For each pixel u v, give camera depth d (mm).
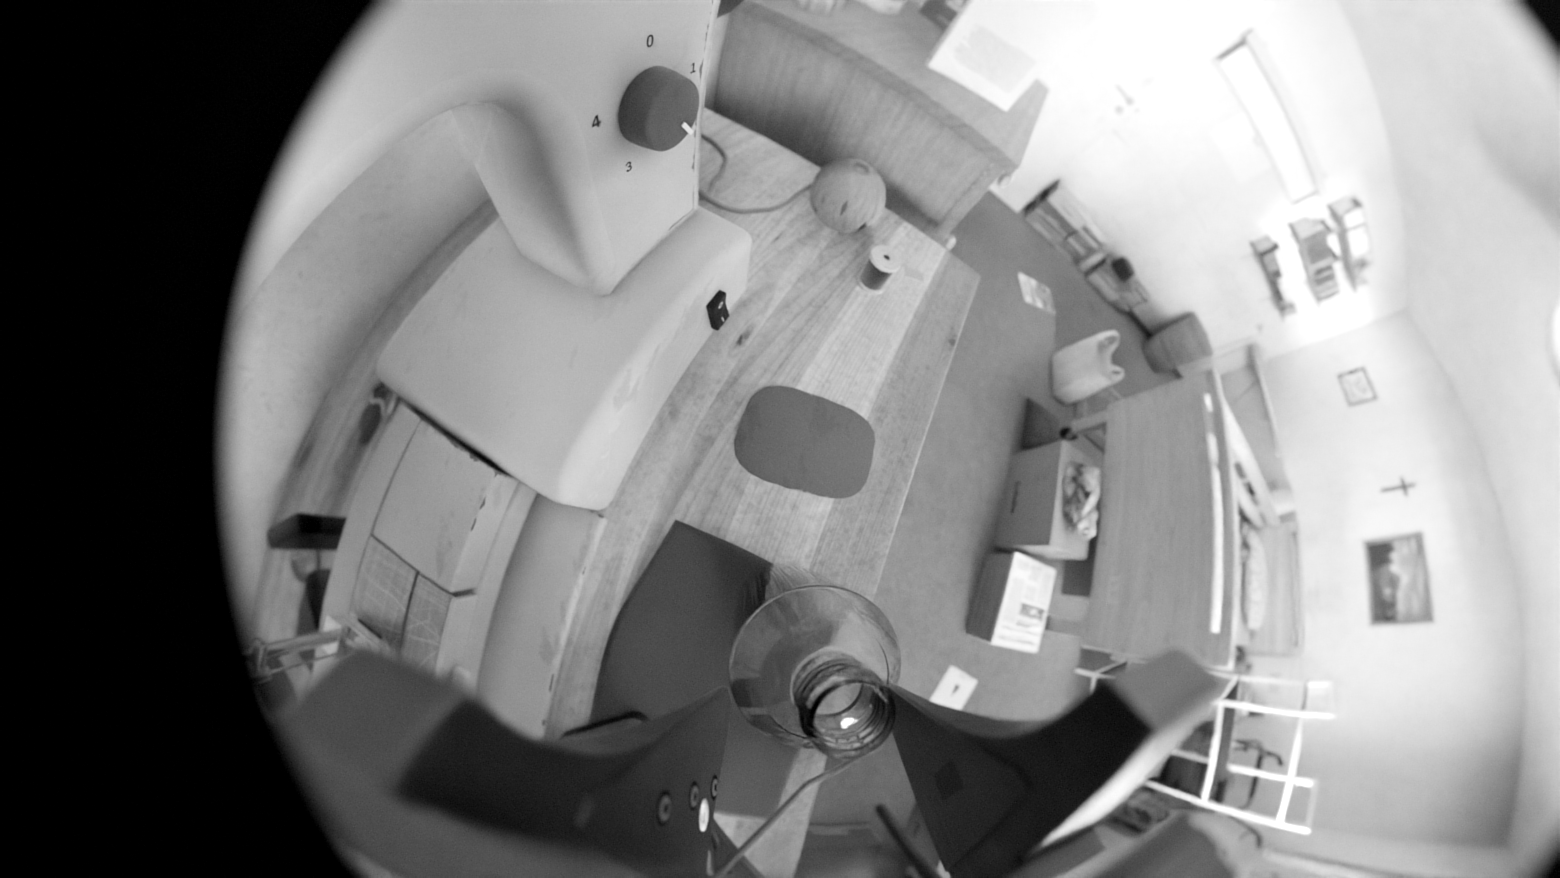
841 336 284
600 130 57
